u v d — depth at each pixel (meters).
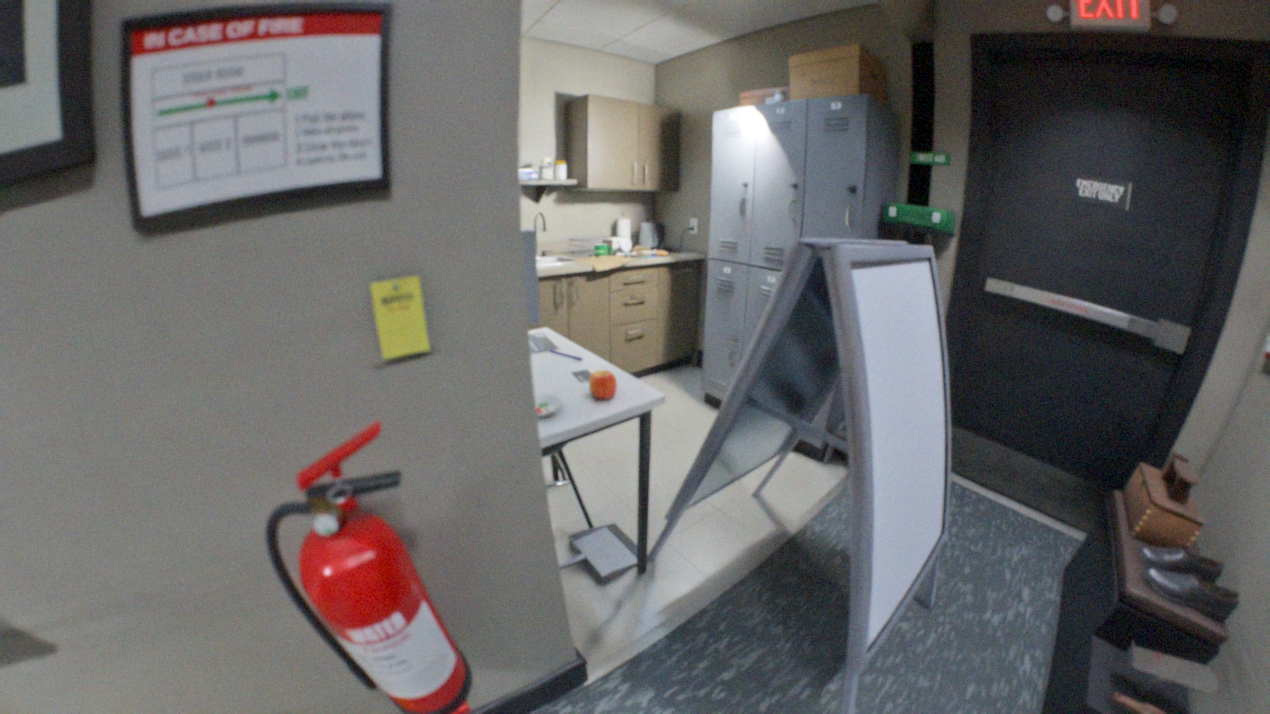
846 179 1.499
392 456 0.482
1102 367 1.075
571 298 2.353
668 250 2.949
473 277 0.490
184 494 0.302
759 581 1.285
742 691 0.895
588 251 2.765
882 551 0.724
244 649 0.367
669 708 0.859
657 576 1.329
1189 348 0.726
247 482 0.358
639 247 2.571
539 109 2.389
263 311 0.338
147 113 0.189
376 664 0.364
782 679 0.917
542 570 0.716
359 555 0.349
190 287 0.276
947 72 1.288
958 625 0.958
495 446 0.580
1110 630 0.533
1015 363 1.423
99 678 0.196
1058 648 0.715
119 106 0.168
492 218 0.481
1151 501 0.609
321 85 0.300
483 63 0.403
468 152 0.434
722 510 1.661
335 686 0.482
